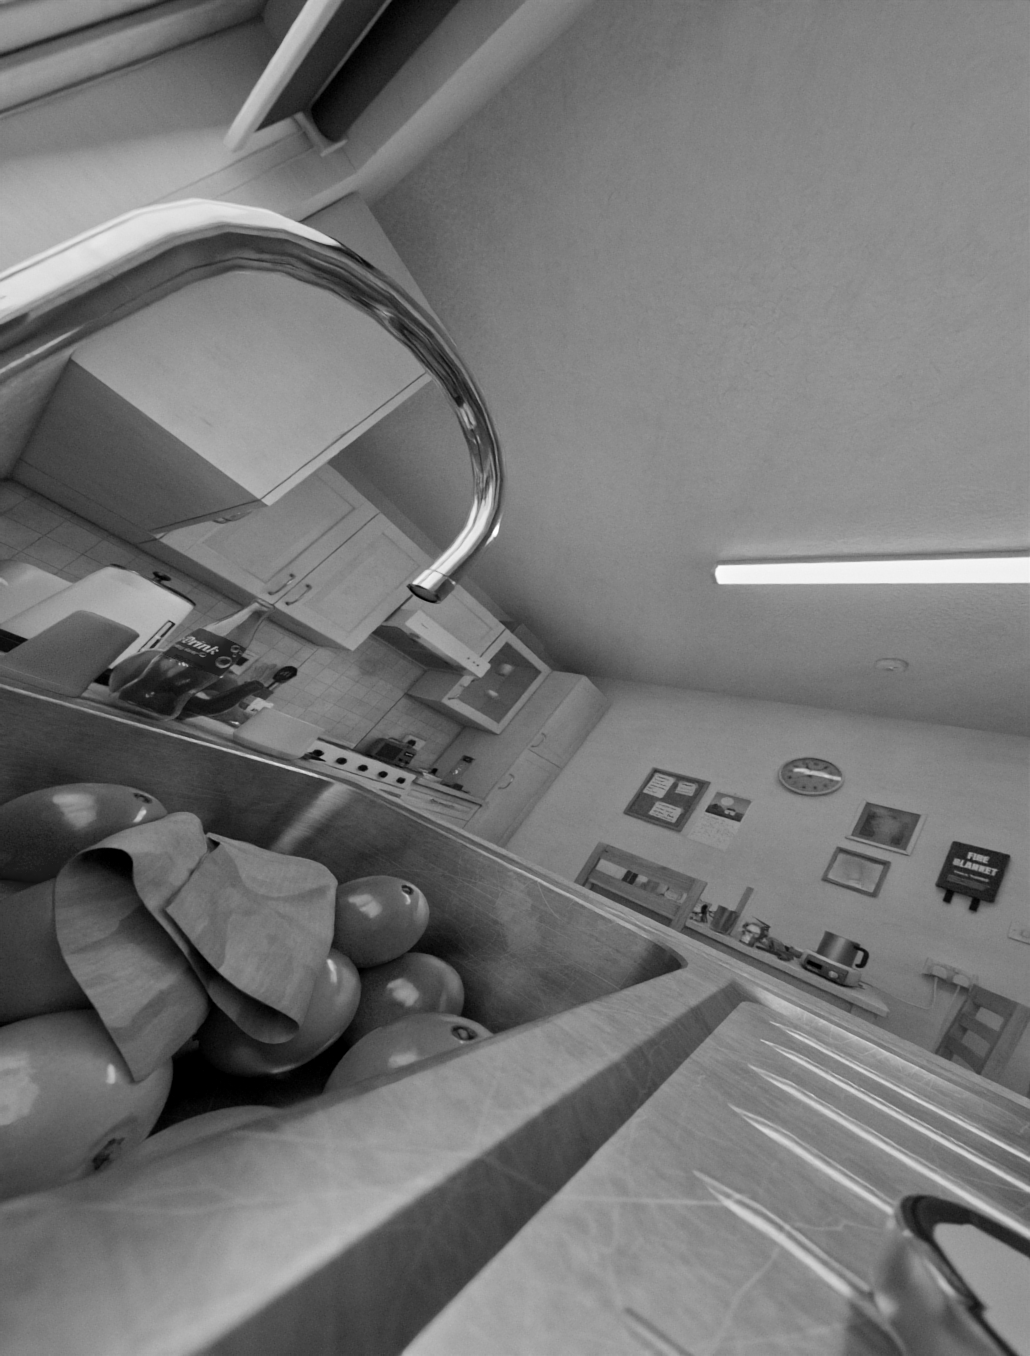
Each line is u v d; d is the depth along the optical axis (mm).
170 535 1452
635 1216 76
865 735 2486
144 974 174
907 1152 135
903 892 2005
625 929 324
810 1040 218
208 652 473
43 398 772
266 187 665
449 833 453
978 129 667
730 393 1155
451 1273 56
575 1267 64
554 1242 66
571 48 731
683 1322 62
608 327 1111
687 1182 89
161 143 584
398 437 1772
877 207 773
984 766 2171
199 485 920
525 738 2842
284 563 1721
